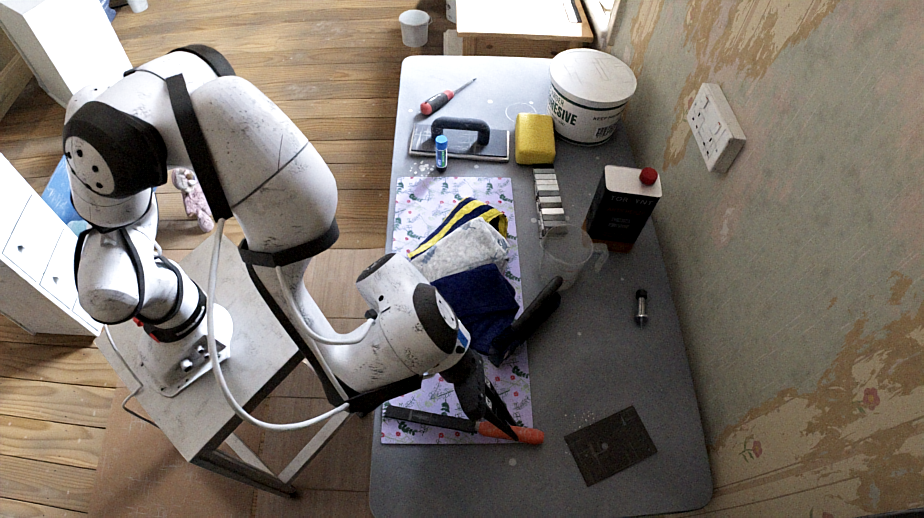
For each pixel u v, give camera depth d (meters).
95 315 0.626
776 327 0.675
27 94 2.529
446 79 1.319
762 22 0.670
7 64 2.423
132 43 2.762
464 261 0.920
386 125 2.323
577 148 1.189
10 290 1.372
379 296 0.608
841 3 0.496
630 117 1.271
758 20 0.679
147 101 0.422
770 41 0.656
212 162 0.428
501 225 0.992
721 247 0.839
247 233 0.480
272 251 0.483
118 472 1.444
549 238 1.037
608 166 0.901
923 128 0.401
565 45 1.534
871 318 0.485
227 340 0.965
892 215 0.452
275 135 0.444
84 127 0.386
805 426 0.593
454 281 0.908
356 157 2.208
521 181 1.126
